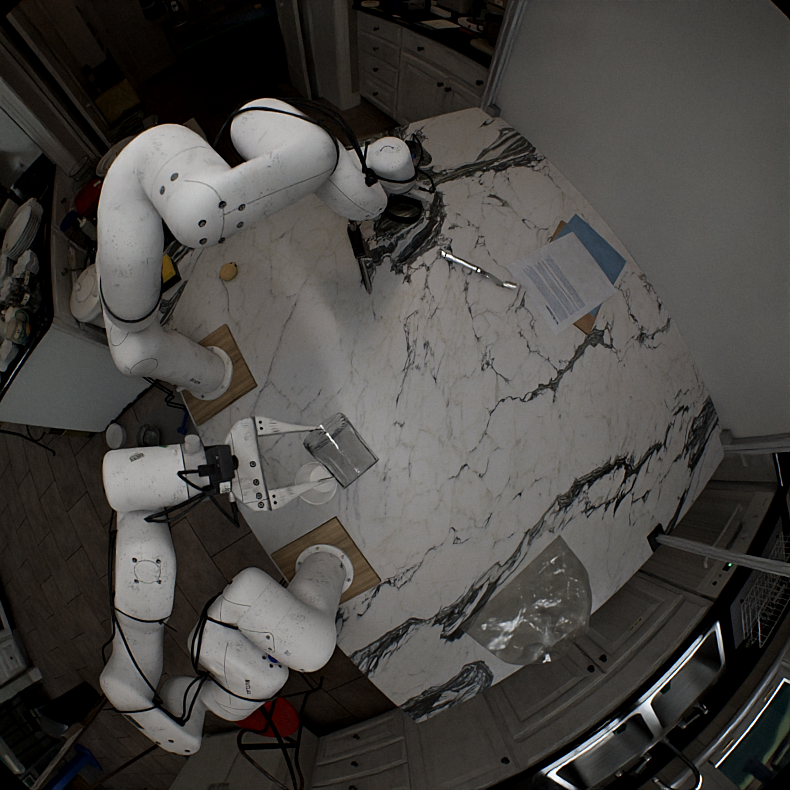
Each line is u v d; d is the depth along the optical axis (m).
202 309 0.726
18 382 0.707
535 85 0.666
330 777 0.790
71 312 0.810
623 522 0.689
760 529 0.676
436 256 0.772
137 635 0.266
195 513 1.454
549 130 0.765
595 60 0.443
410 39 1.073
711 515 1.020
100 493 1.422
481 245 0.784
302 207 0.781
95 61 1.080
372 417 0.705
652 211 0.648
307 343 0.724
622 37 0.326
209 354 0.614
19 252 0.631
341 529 0.649
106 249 0.236
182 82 2.027
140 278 0.289
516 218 0.805
